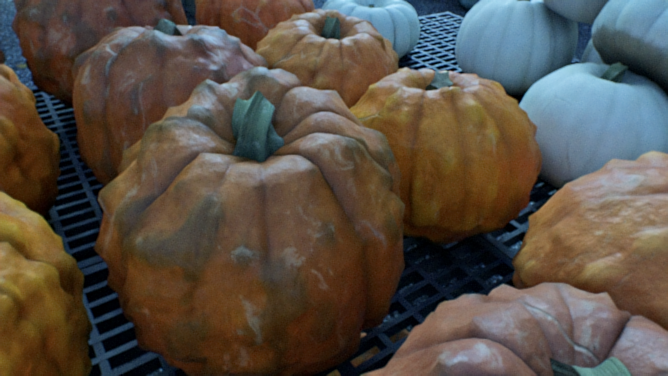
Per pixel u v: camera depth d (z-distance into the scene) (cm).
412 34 114.6
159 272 33.3
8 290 31.9
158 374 48.0
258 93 38.2
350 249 36.8
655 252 36.7
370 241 38.4
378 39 76.8
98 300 55.1
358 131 40.7
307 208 34.9
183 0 401.4
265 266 33.3
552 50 93.8
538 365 25.4
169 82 54.5
